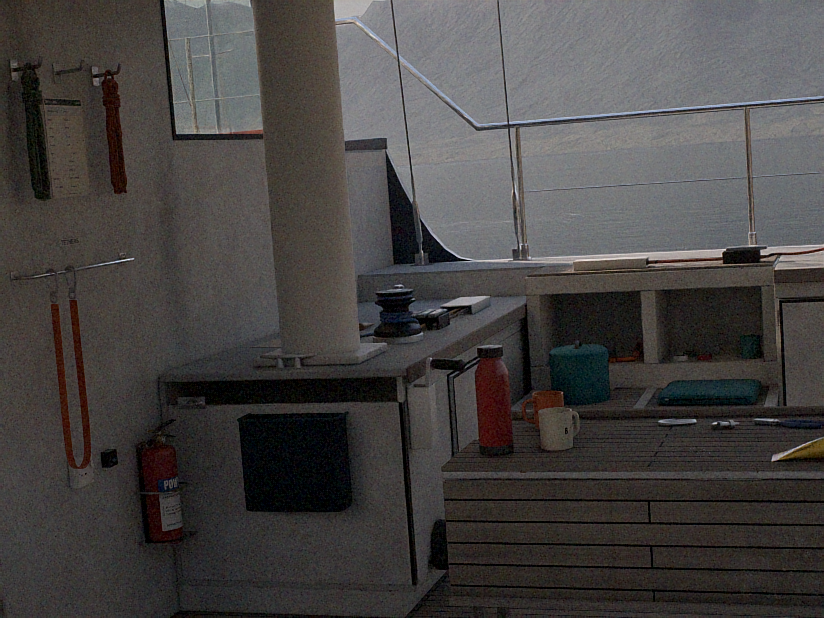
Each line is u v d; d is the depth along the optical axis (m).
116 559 4.271
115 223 4.340
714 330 6.010
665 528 3.053
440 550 4.527
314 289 4.515
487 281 6.292
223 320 5.066
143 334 4.487
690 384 5.474
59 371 3.925
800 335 5.224
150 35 4.607
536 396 3.565
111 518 4.251
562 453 3.273
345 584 4.454
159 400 4.574
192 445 4.558
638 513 3.067
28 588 3.812
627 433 3.450
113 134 4.225
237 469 4.519
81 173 4.154
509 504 3.156
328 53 4.452
